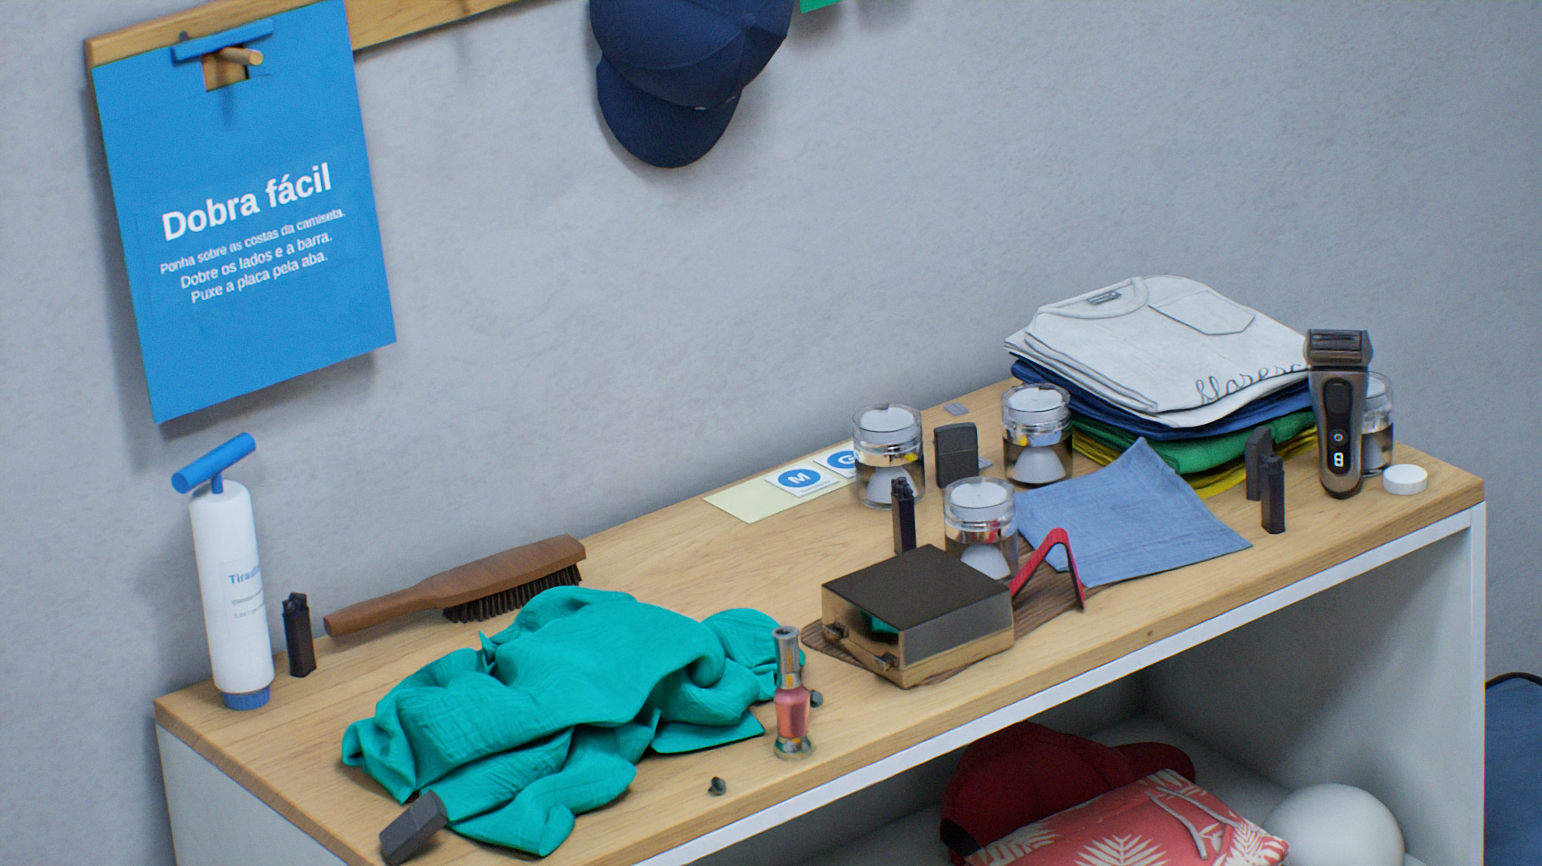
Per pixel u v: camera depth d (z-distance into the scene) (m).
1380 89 4.206
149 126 3.362
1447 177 4.304
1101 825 3.865
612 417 3.763
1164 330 3.858
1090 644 3.519
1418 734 3.903
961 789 3.973
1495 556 4.533
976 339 3.990
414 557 3.682
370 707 3.508
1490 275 4.388
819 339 3.876
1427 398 4.390
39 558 3.456
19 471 3.419
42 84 3.321
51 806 3.539
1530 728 4.376
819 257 3.846
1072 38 3.943
